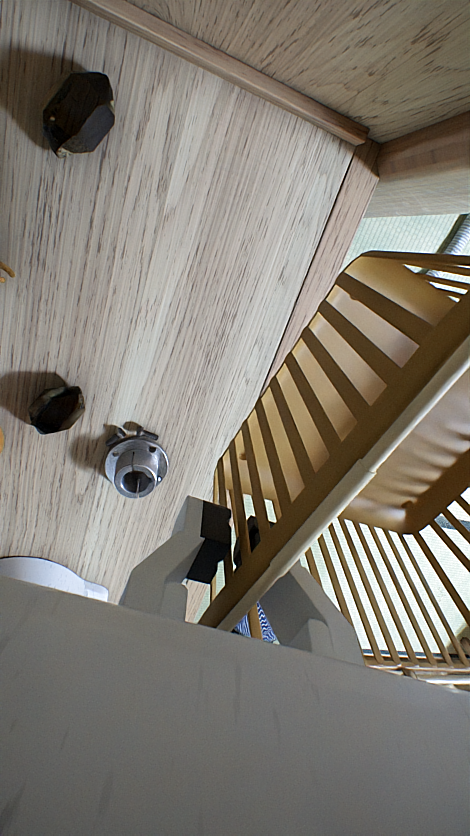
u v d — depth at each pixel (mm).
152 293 321
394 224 1098
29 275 300
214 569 111
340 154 301
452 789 65
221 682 65
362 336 98
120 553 433
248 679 67
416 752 68
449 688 84
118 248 302
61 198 282
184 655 67
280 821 53
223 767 56
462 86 198
